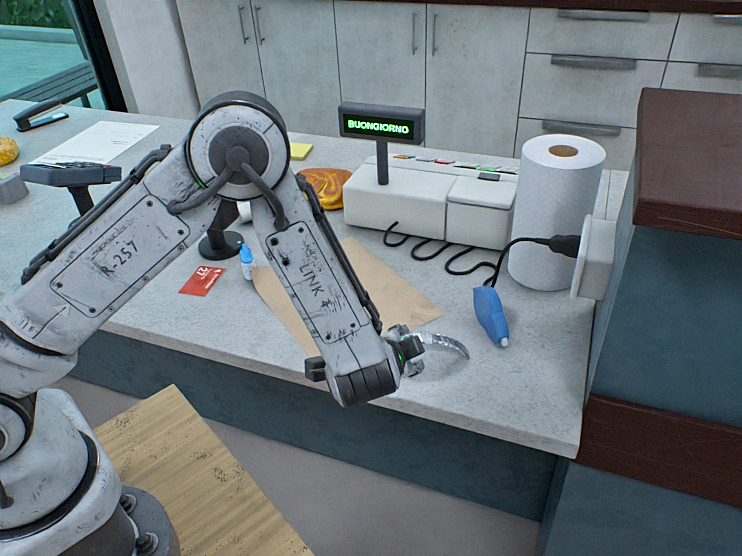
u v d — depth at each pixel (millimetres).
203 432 767
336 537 1407
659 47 2017
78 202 1167
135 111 2602
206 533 653
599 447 780
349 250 1097
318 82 2587
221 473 715
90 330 411
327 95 2609
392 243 1110
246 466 1581
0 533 466
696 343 644
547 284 963
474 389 807
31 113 1658
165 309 981
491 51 2234
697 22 1934
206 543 643
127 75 2497
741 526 786
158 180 376
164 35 2655
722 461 715
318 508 1471
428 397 799
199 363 1463
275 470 1567
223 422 1598
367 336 458
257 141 365
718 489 745
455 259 1058
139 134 1605
